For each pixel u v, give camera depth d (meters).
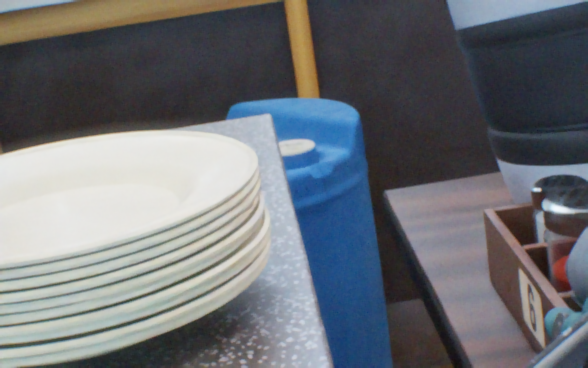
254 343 0.556
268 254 0.604
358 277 1.746
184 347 0.563
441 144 2.289
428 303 0.883
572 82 0.844
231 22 2.194
